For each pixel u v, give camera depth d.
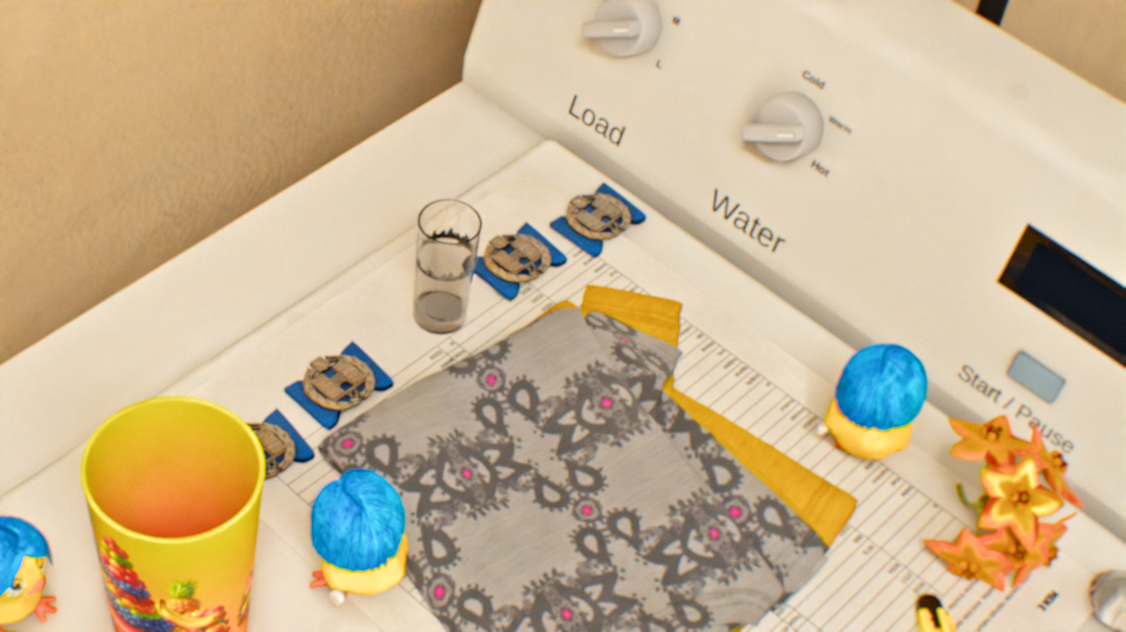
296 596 0.905
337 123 1.433
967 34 0.988
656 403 0.962
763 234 1.069
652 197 1.122
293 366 1.007
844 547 0.936
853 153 1.014
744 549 0.909
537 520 0.917
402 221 1.116
